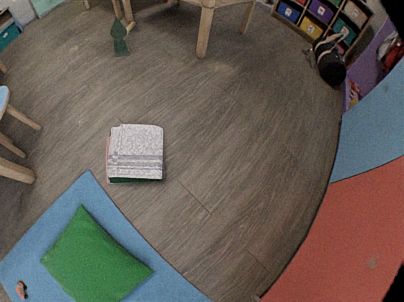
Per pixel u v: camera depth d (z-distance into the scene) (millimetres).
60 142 642
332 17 537
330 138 586
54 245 429
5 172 418
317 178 525
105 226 516
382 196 125
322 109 651
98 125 657
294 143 589
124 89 715
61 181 583
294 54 823
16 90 812
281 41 876
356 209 223
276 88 696
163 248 492
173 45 817
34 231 504
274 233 475
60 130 663
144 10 1027
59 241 430
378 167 179
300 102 666
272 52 810
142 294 426
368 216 156
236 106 660
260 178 551
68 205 542
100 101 700
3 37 1091
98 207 538
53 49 927
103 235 452
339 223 271
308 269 271
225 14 991
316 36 797
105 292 364
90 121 667
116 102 692
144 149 545
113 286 375
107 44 861
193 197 545
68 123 672
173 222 520
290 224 477
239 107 658
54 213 532
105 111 679
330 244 256
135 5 1087
